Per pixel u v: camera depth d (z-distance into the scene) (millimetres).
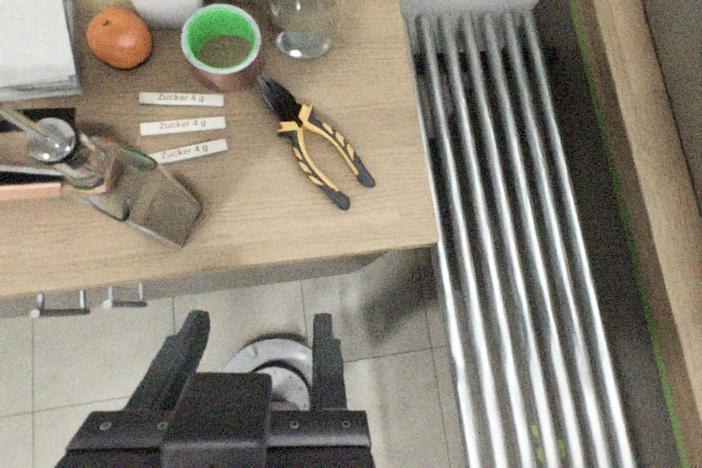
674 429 609
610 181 683
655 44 643
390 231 541
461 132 703
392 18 598
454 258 1492
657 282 590
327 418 177
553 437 626
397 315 1429
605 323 731
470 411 618
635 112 621
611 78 632
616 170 642
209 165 526
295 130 530
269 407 157
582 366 653
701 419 548
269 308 1380
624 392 705
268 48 565
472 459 607
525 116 724
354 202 542
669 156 614
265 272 869
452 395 1404
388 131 566
